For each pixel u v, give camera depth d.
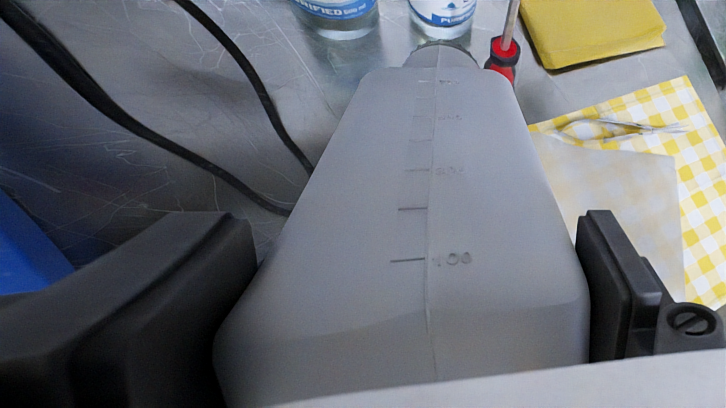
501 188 0.139
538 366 0.108
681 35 0.680
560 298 0.105
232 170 0.440
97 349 0.072
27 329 0.073
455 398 0.054
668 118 0.638
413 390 0.054
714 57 0.874
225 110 0.450
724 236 0.628
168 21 0.456
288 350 0.087
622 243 0.117
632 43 0.633
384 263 0.104
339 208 0.120
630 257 0.112
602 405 0.057
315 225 0.112
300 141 0.465
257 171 0.446
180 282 0.082
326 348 0.089
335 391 0.093
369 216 0.118
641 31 0.637
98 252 0.406
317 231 0.110
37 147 0.415
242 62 0.436
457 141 0.163
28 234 0.391
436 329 0.099
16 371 0.070
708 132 0.658
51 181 0.411
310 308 0.091
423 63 0.243
